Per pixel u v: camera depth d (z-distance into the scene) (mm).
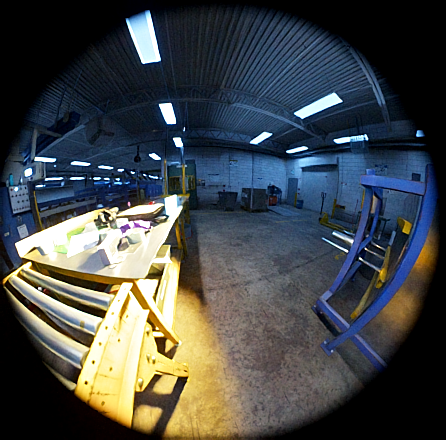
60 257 218
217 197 7251
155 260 1012
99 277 277
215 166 6618
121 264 297
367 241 600
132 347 144
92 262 267
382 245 673
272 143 6751
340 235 868
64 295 110
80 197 2535
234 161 6730
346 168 3145
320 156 4482
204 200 7142
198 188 6837
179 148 5830
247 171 7097
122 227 537
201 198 7065
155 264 977
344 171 3299
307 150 5034
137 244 440
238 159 6737
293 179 7102
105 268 260
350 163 2853
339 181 3719
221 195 5254
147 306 353
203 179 6728
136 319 230
